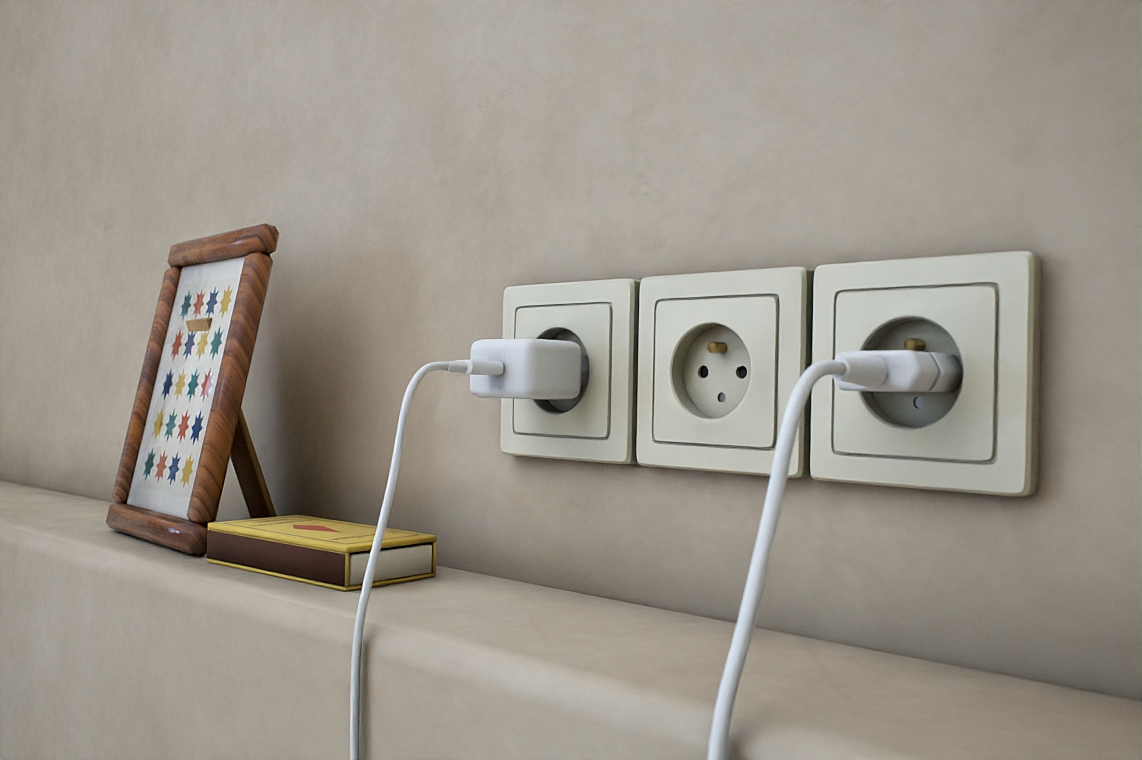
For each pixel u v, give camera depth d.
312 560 0.490
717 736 0.296
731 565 0.443
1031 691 0.337
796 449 0.413
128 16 0.822
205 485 0.560
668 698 0.325
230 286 0.603
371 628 0.418
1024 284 0.357
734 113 0.446
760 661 0.368
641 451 0.464
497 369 0.459
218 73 0.729
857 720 0.304
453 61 0.566
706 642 0.394
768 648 0.386
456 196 0.563
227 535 0.533
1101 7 0.350
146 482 0.628
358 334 0.618
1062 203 0.358
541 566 0.516
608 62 0.493
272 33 0.685
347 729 0.420
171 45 0.775
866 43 0.407
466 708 0.374
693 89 0.461
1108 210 0.348
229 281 0.606
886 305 0.387
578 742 0.338
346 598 0.461
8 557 0.653
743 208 0.442
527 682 0.356
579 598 0.471
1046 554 0.359
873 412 0.389
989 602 0.371
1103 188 0.349
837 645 0.393
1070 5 0.357
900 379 0.353
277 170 0.678
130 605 0.544
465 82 0.560
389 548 0.530
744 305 0.429
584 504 0.498
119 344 0.822
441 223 0.570
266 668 0.459
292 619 0.449
